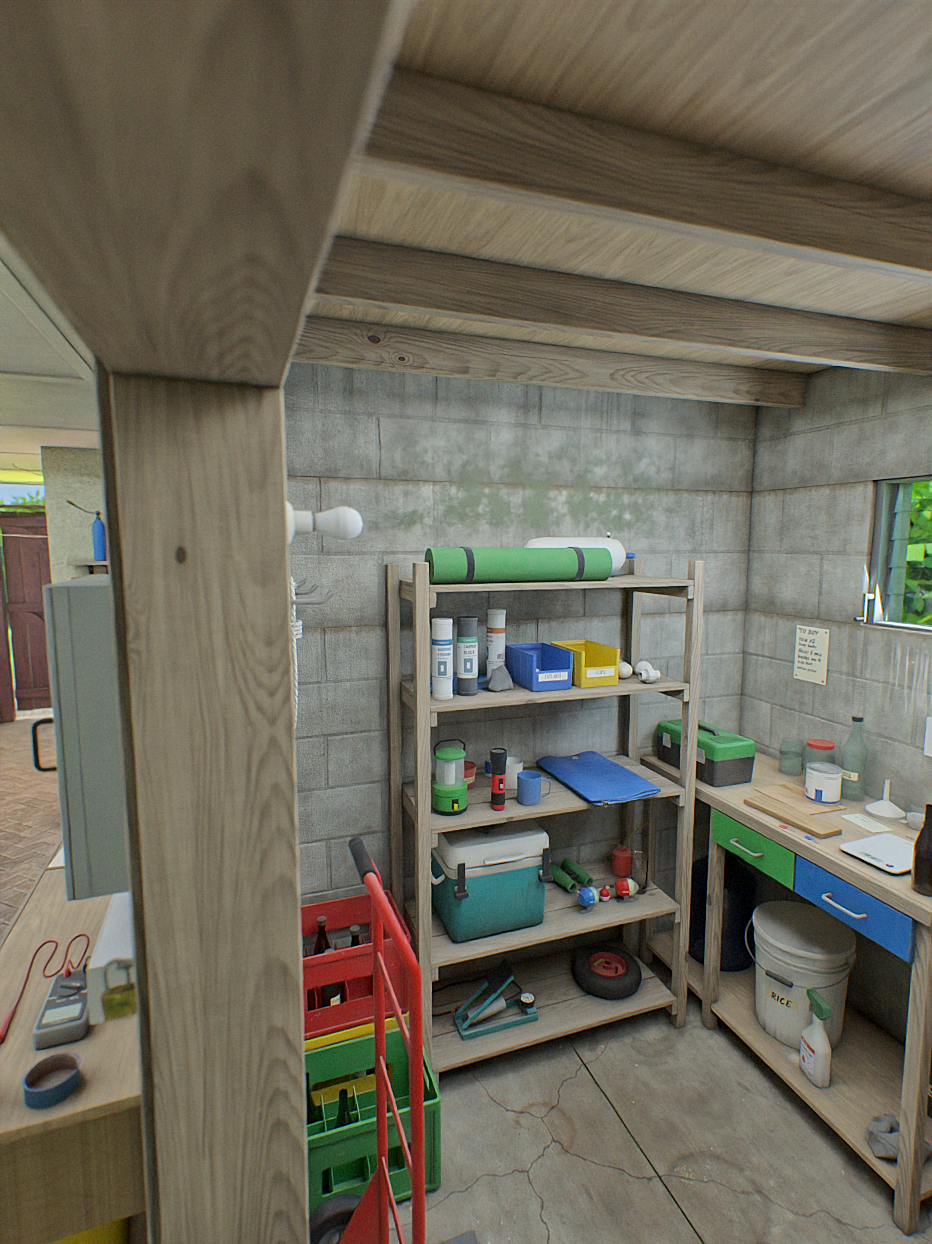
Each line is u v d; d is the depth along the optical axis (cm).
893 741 222.9
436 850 224.1
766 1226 175.1
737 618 282.3
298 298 54.4
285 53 27.3
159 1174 92.4
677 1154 194.7
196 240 44.1
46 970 143.9
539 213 127.4
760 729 278.4
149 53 27.4
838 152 108.2
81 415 299.3
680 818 235.8
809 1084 206.8
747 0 78.2
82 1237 133.1
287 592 89.0
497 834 221.3
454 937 214.8
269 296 54.0
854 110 97.9
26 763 531.3
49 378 226.8
